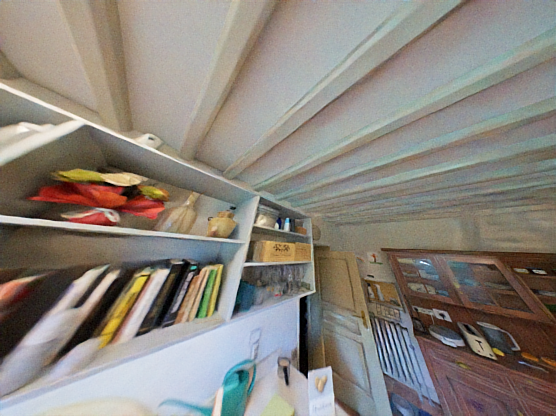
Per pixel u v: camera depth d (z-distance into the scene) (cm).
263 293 84.7
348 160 90.2
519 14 33.6
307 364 168.1
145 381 51.8
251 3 31.8
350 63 40.5
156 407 51.7
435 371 119.3
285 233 103.7
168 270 50.1
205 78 47.4
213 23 38.0
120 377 48.2
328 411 62.9
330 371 70.9
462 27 36.0
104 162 59.7
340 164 94.8
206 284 57.8
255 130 71.7
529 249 139.2
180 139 81.4
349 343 144.7
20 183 35.2
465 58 41.5
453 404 107.6
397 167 94.0
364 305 152.8
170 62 46.8
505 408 95.6
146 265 62.2
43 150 35.2
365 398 120.8
